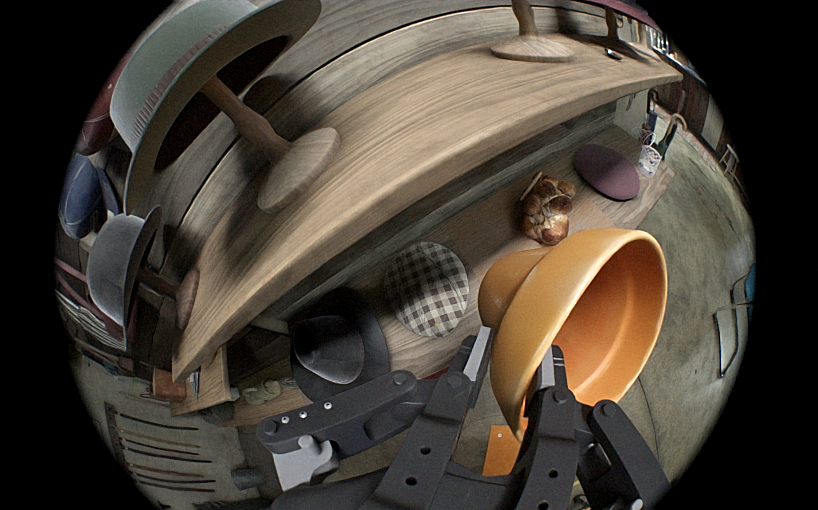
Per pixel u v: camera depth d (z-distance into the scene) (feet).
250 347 2.532
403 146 0.472
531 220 1.509
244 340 2.323
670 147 2.156
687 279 1.542
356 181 0.483
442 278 1.582
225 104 0.366
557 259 0.270
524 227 1.542
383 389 0.213
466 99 0.474
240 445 4.064
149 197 0.630
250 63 0.445
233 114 0.407
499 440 2.359
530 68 0.456
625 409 1.571
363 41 0.656
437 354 1.542
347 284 2.180
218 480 2.218
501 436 2.380
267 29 0.175
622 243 0.192
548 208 1.437
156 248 0.875
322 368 1.450
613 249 0.193
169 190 0.715
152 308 1.156
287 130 0.906
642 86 0.263
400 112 0.572
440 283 1.574
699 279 1.287
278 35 0.240
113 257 0.297
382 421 0.227
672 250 1.931
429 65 0.749
